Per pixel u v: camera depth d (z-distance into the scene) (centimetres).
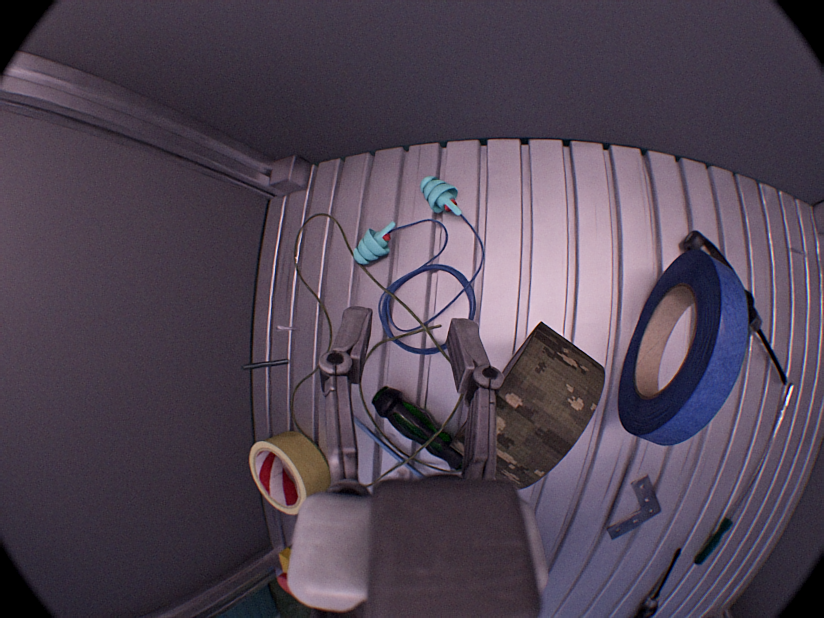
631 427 14.3
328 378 9.8
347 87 19.0
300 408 32.8
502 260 25.0
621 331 20.8
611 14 7.5
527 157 25.3
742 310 8.0
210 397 30.0
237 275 33.6
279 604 157.2
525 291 25.3
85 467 12.2
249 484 34.8
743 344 7.6
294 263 33.5
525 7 9.4
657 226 19.8
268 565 31.2
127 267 19.1
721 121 10.5
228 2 7.8
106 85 8.9
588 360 15.8
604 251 21.6
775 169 9.9
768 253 13.8
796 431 9.4
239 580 25.6
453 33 12.7
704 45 5.5
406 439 27.7
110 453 15.7
